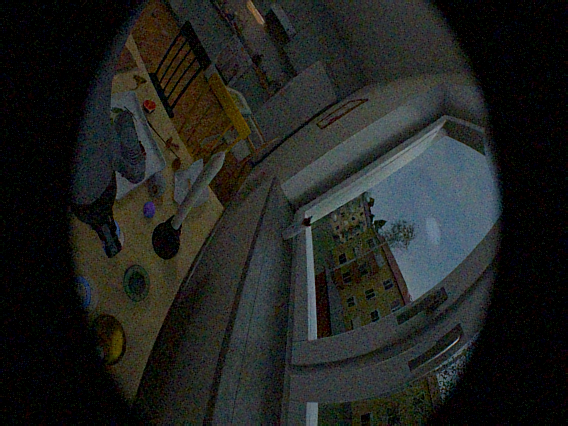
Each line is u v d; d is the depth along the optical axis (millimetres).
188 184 405
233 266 519
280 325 370
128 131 79
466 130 236
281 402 228
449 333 92
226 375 170
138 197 225
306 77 1673
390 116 528
